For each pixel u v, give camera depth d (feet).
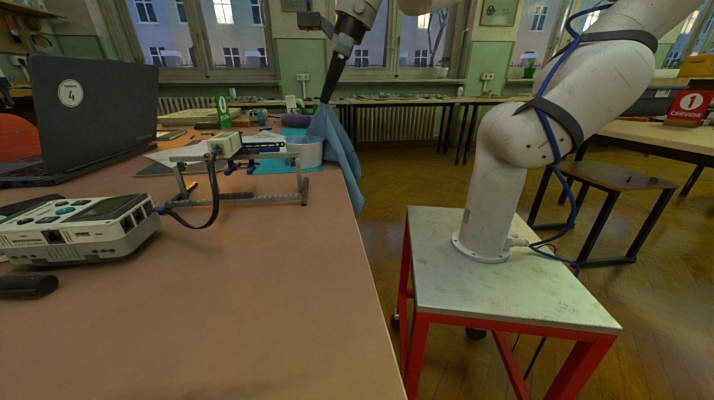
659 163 9.762
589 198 6.903
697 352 2.990
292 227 1.106
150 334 0.639
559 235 1.596
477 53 10.446
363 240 5.133
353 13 1.448
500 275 1.630
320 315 0.689
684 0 1.083
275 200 1.284
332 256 0.921
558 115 1.122
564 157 10.086
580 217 5.949
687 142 2.566
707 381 2.702
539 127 1.175
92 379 0.543
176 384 0.533
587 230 5.432
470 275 1.632
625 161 10.025
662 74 10.540
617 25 1.189
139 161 2.046
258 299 0.740
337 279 0.814
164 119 3.624
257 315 0.690
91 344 0.616
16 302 0.735
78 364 0.572
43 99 1.384
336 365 0.567
